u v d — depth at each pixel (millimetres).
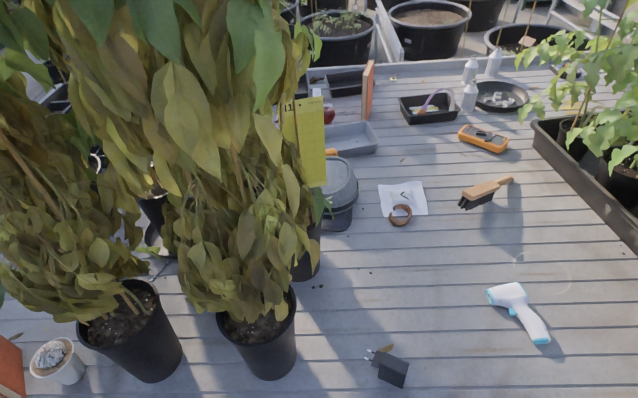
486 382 800
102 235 549
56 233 547
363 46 3527
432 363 837
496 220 1134
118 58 297
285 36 573
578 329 874
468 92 1536
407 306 944
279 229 503
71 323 976
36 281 549
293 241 510
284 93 636
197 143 371
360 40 3448
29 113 488
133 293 786
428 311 930
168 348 810
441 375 817
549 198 1187
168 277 1062
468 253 1051
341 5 4759
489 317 908
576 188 1186
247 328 713
